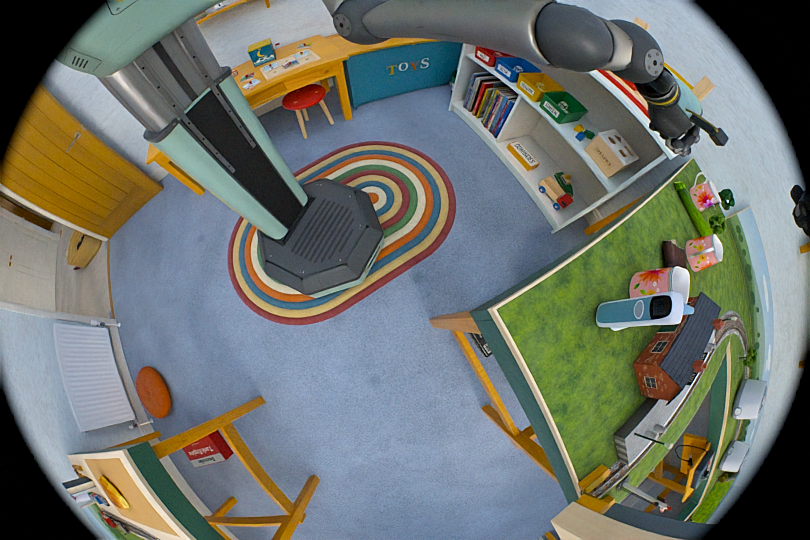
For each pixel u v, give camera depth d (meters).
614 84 0.460
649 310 0.196
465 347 0.758
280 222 0.842
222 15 0.512
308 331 1.115
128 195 1.064
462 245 1.218
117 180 0.888
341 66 0.955
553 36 0.096
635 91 0.455
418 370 1.088
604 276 0.318
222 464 0.915
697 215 0.330
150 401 0.875
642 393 0.270
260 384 1.049
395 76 1.248
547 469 0.445
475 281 1.180
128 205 1.131
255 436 0.981
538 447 0.561
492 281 1.182
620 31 0.066
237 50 0.817
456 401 1.057
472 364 0.775
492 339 0.363
